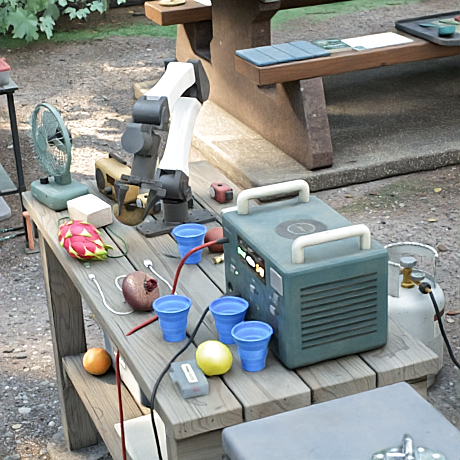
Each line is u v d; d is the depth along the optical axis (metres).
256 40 5.566
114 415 2.918
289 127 5.309
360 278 2.132
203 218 2.865
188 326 2.357
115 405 2.962
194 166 3.256
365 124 5.774
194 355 2.243
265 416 2.087
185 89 2.770
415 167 5.344
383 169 5.282
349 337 2.172
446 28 5.242
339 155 5.363
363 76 6.595
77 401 3.291
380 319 2.185
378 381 2.160
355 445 1.886
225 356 2.138
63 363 3.201
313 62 5.086
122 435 2.409
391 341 2.256
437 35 5.316
